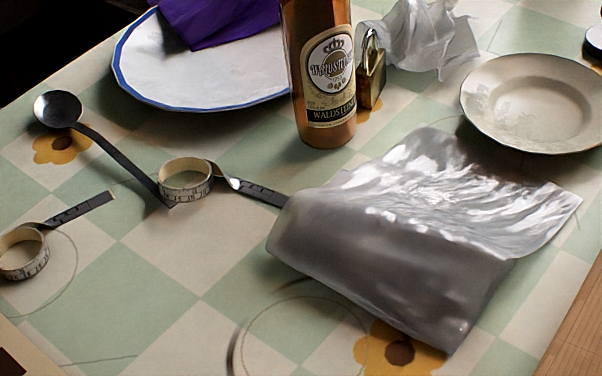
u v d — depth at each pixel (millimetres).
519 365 432
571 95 593
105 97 663
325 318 471
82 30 2199
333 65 521
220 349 461
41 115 642
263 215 540
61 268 521
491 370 431
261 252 515
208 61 680
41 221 557
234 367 451
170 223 543
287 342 461
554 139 563
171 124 625
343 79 535
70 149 615
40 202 573
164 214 550
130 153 604
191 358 458
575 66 602
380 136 589
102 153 607
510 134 559
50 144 623
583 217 509
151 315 485
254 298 488
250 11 719
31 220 559
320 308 477
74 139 624
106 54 714
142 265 517
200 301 490
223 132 611
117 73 647
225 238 528
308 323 469
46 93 651
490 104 592
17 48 2171
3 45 2194
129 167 579
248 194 555
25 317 492
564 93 598
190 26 688
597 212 511
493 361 436
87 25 2217
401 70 649
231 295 491
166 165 568
